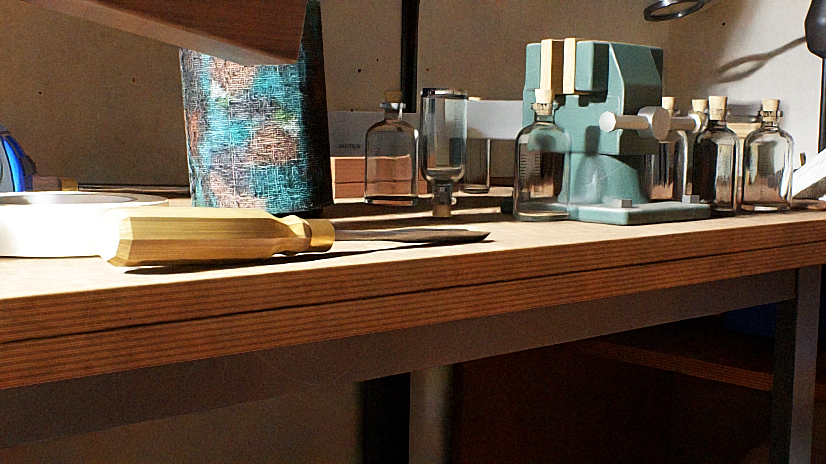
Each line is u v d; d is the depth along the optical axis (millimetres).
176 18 591
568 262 656
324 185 774
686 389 1685
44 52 1025
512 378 1446
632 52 819
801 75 1539
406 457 1317
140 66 1093
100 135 1070
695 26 1659
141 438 1129
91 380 482
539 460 1498
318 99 767
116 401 491
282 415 1250
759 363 1132
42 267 507
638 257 704
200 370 520
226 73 736
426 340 620
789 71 1552
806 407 928
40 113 1027
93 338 450
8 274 483
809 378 927
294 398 1260
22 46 1010
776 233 821
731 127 1225
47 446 1060
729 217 863
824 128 1306
